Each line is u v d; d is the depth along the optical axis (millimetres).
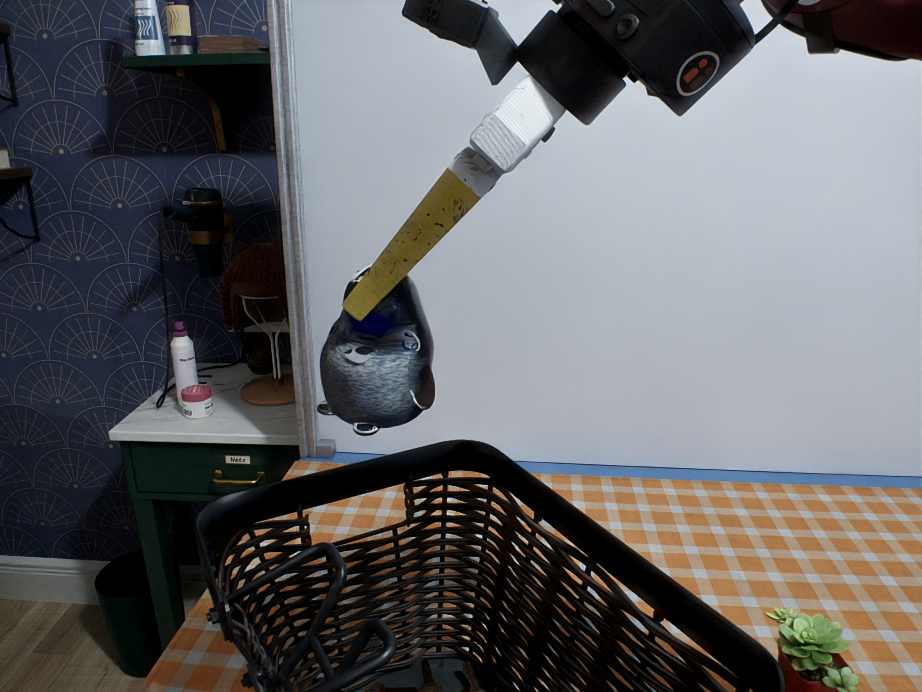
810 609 813
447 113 1017
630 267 1063
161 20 1480
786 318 1063
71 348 1740
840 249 1021
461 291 1103
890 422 1100
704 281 1058
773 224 1020
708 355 1095
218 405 1454
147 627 1670
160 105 1539
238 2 1464
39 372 1765
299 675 645
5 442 1837
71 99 1539
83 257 1660
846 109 957
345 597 658
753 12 930
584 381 1131
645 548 940
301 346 1131
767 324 1069
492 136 325
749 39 300
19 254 1663
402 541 957
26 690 1660
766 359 1088
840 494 1073
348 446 1215
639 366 1113
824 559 909
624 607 523
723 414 1125
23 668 1731
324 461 1186
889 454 1118
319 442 1197
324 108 1032
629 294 1077
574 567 566
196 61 1268
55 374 1765
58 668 1737
